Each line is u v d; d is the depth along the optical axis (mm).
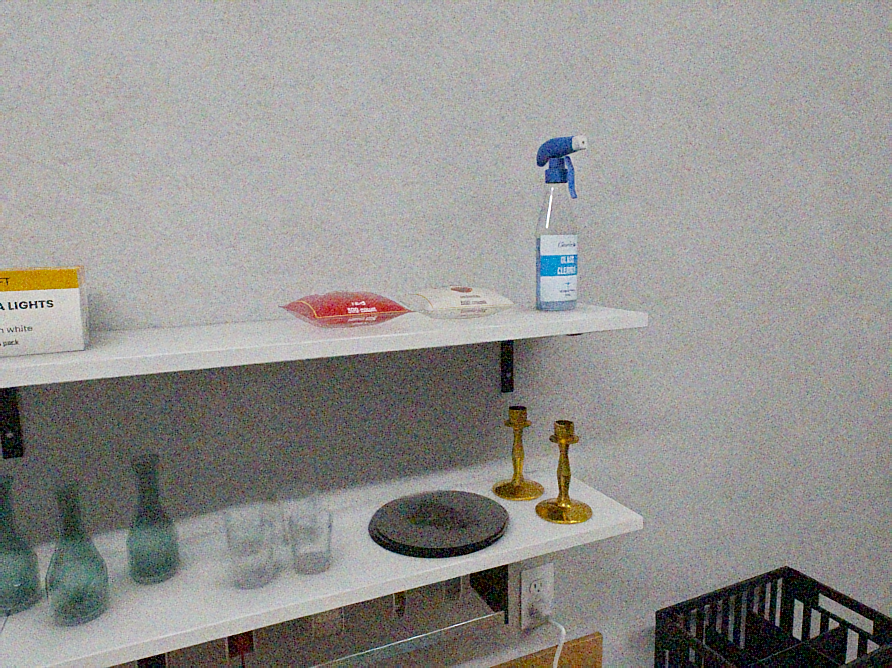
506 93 990
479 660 1104
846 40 1289
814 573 1466
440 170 961
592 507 945
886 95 1361
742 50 1178
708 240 1202
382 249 938
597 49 1048
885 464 1528
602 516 914
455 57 948
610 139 1081
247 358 655
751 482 1337
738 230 1231
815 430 1403
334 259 910
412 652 1046
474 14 952
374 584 747
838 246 1358
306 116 870
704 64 1145
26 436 780
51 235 764
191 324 842
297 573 773
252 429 892
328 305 734
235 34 820
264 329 779
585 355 1116
